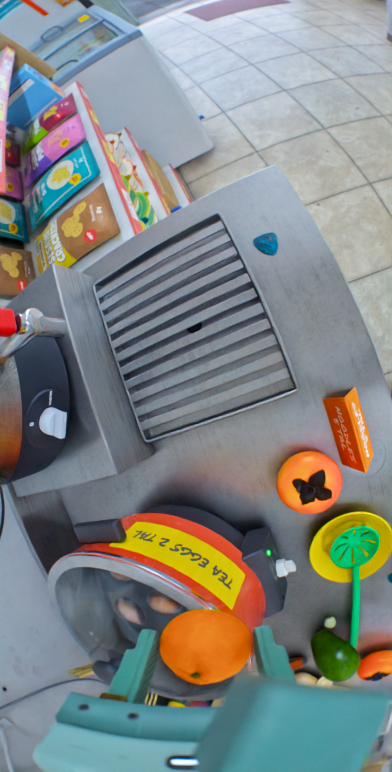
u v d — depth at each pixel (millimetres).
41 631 364
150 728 55
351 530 299
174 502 429
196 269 364
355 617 303
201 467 407
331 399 314
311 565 355
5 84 260
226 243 362
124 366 416
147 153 954
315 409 344
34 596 395
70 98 504
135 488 453
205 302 365
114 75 571
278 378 338
